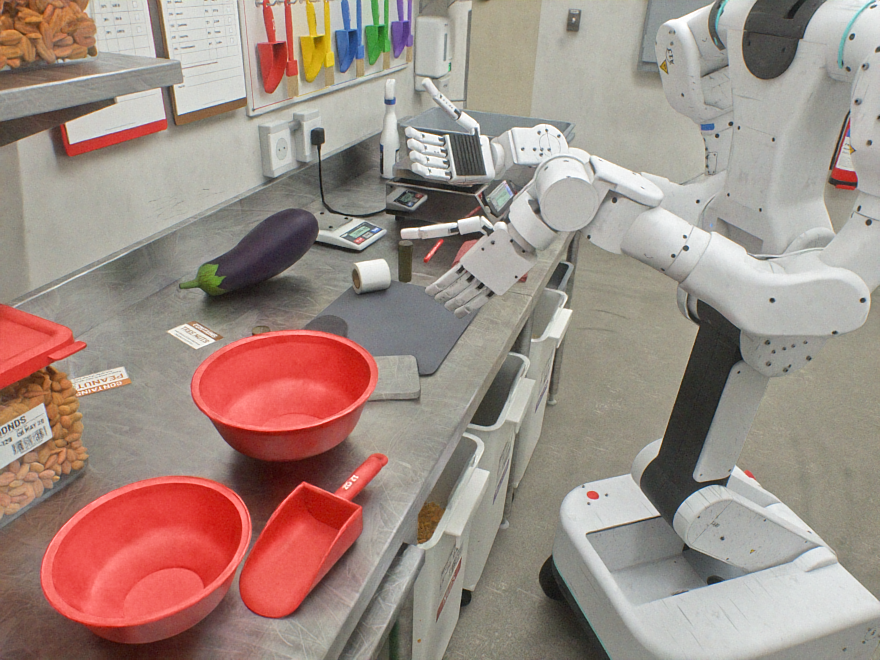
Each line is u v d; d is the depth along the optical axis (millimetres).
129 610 675
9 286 1026
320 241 1539
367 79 1971
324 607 693
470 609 1759
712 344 1201
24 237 1033
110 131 1115
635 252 916
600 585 1400
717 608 1341
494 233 937
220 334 1167
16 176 1000
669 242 891
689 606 1342
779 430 2504
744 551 1381
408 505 826
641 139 3959
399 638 1120
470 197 1582
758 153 1009
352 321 1221
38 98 682
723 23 1019
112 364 1070
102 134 1101
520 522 2038
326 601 700
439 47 2240
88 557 678
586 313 3266
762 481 2250
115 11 1076
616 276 3666
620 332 3113
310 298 1301
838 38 840
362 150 2011
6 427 728
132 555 713
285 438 795
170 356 1098
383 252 1516
